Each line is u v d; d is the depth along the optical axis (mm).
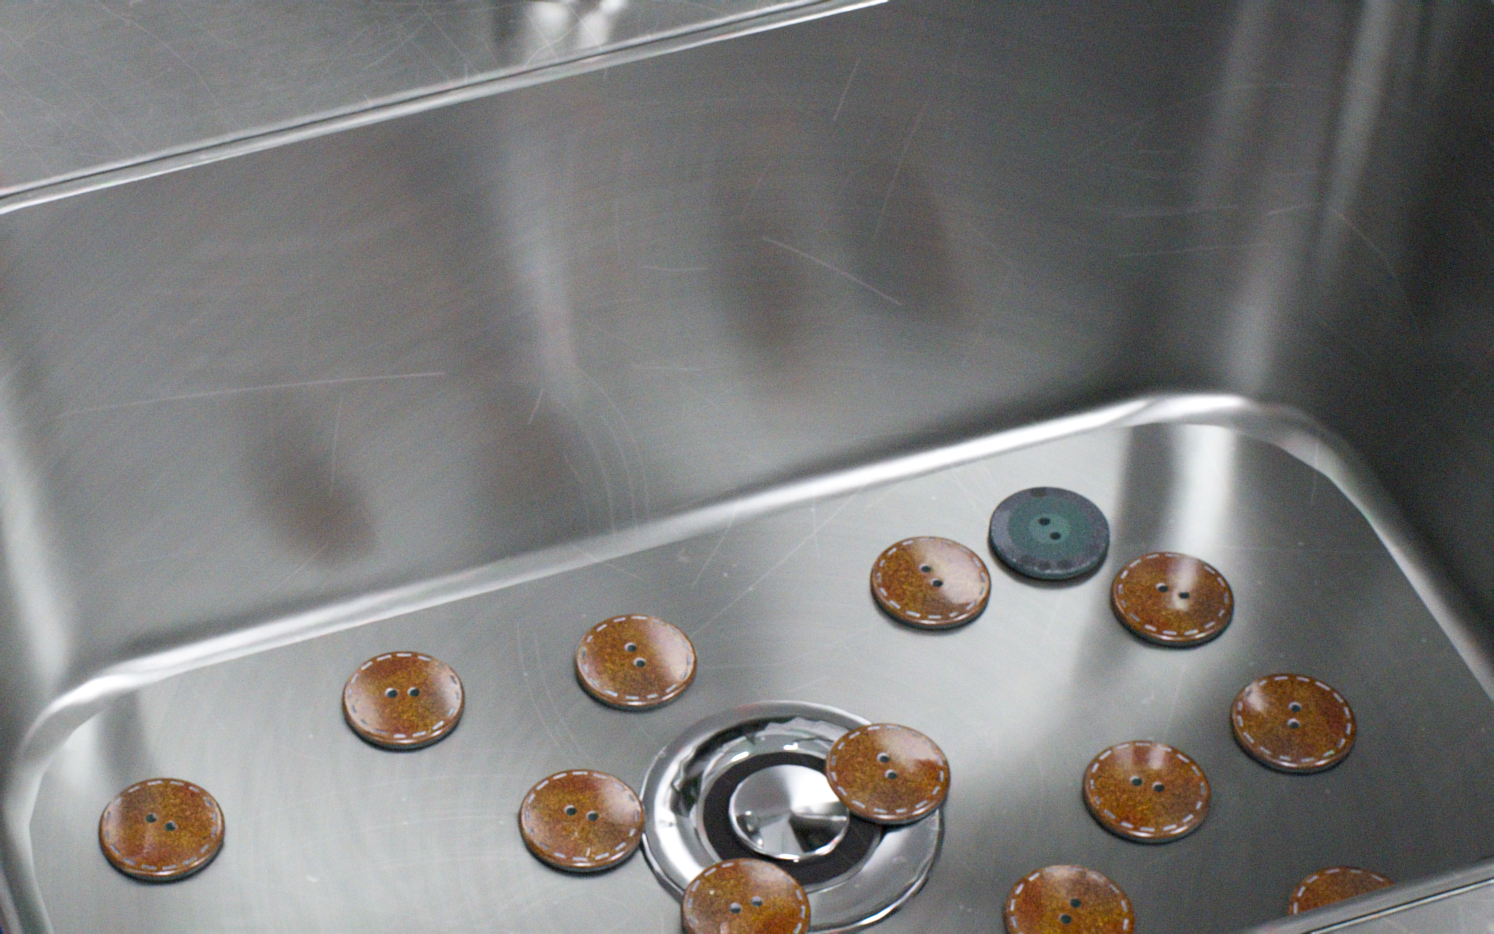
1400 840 890
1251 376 977
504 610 944
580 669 927
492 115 871
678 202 902
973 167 923
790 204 912
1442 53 899
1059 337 965
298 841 898
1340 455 968
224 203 863
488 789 907
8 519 890
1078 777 905
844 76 895
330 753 915
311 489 920
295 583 936
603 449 941
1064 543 949
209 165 855
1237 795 900
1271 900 880
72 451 891
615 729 918
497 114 871
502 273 899
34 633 912
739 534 958
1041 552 947
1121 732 913
